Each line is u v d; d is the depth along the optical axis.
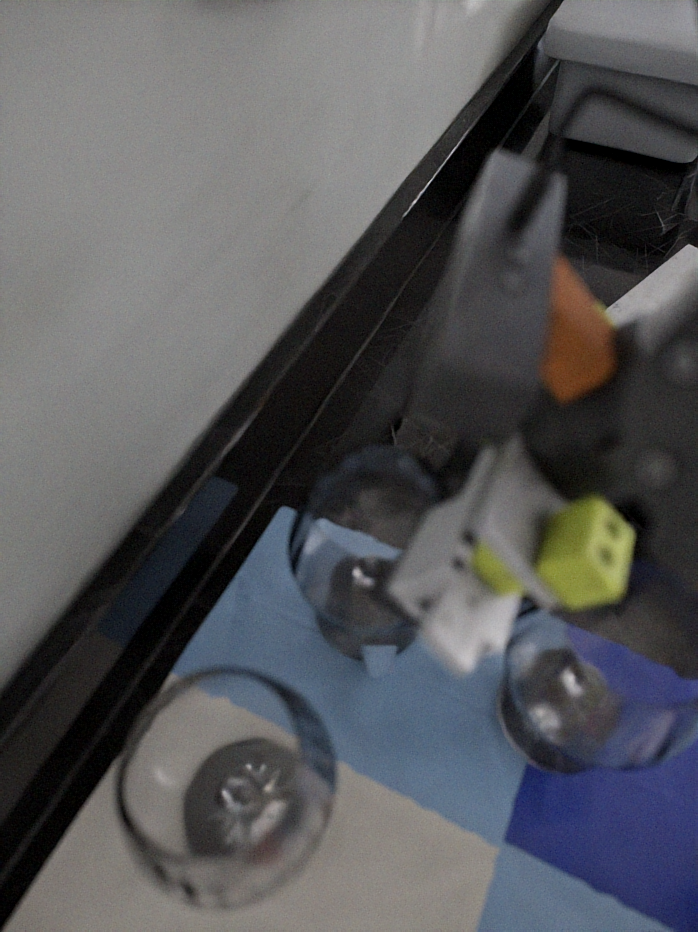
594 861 0.339
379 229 0.529
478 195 0.222
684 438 0.130
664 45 0.640
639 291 0.599
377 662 0.395
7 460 0.263
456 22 0.549
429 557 0.220
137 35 0.243
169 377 0.349
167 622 0.408
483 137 0.686
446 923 0.324
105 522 0.344
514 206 0.211
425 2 0.475
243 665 0.399
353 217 0.501
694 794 0.360
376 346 0.570
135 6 0.237
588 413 0.220
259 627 0.414
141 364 0.322
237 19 0.292
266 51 0.320
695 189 0.718
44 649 0.321
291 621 0.418
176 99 0.275
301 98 0.367
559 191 0.232
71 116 0.230
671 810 0.354
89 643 0.330
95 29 0.225
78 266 0.259
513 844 0.344
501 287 0.187
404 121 0.524
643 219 0.684
